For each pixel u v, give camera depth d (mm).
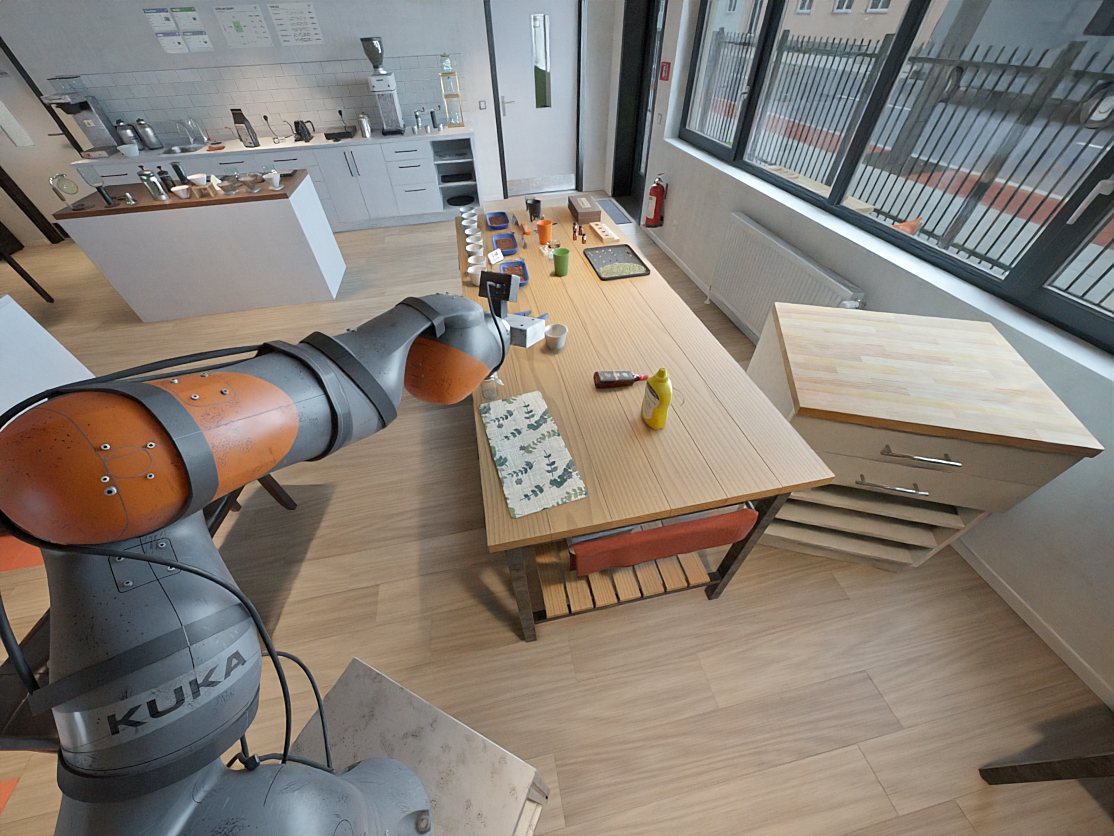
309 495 2191
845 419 1241
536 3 4382
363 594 1805
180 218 3058
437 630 1690
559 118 5144
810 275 2313
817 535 1791
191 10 3866
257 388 379
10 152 4373
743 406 1227
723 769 1355
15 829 1307
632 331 1529
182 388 333
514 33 4512
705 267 3529
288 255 3383
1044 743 1377
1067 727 1404
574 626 1684
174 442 307
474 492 2171
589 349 1457
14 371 1998
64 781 316
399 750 741
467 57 4491
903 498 1562
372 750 742
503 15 4396
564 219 2369
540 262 1974
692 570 1593
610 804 1304
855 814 1271
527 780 706
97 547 355
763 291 2712
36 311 3737
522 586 1245
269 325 3436
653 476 1055
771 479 1037
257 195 3055
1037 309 1553
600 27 4538
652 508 988
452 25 4293
